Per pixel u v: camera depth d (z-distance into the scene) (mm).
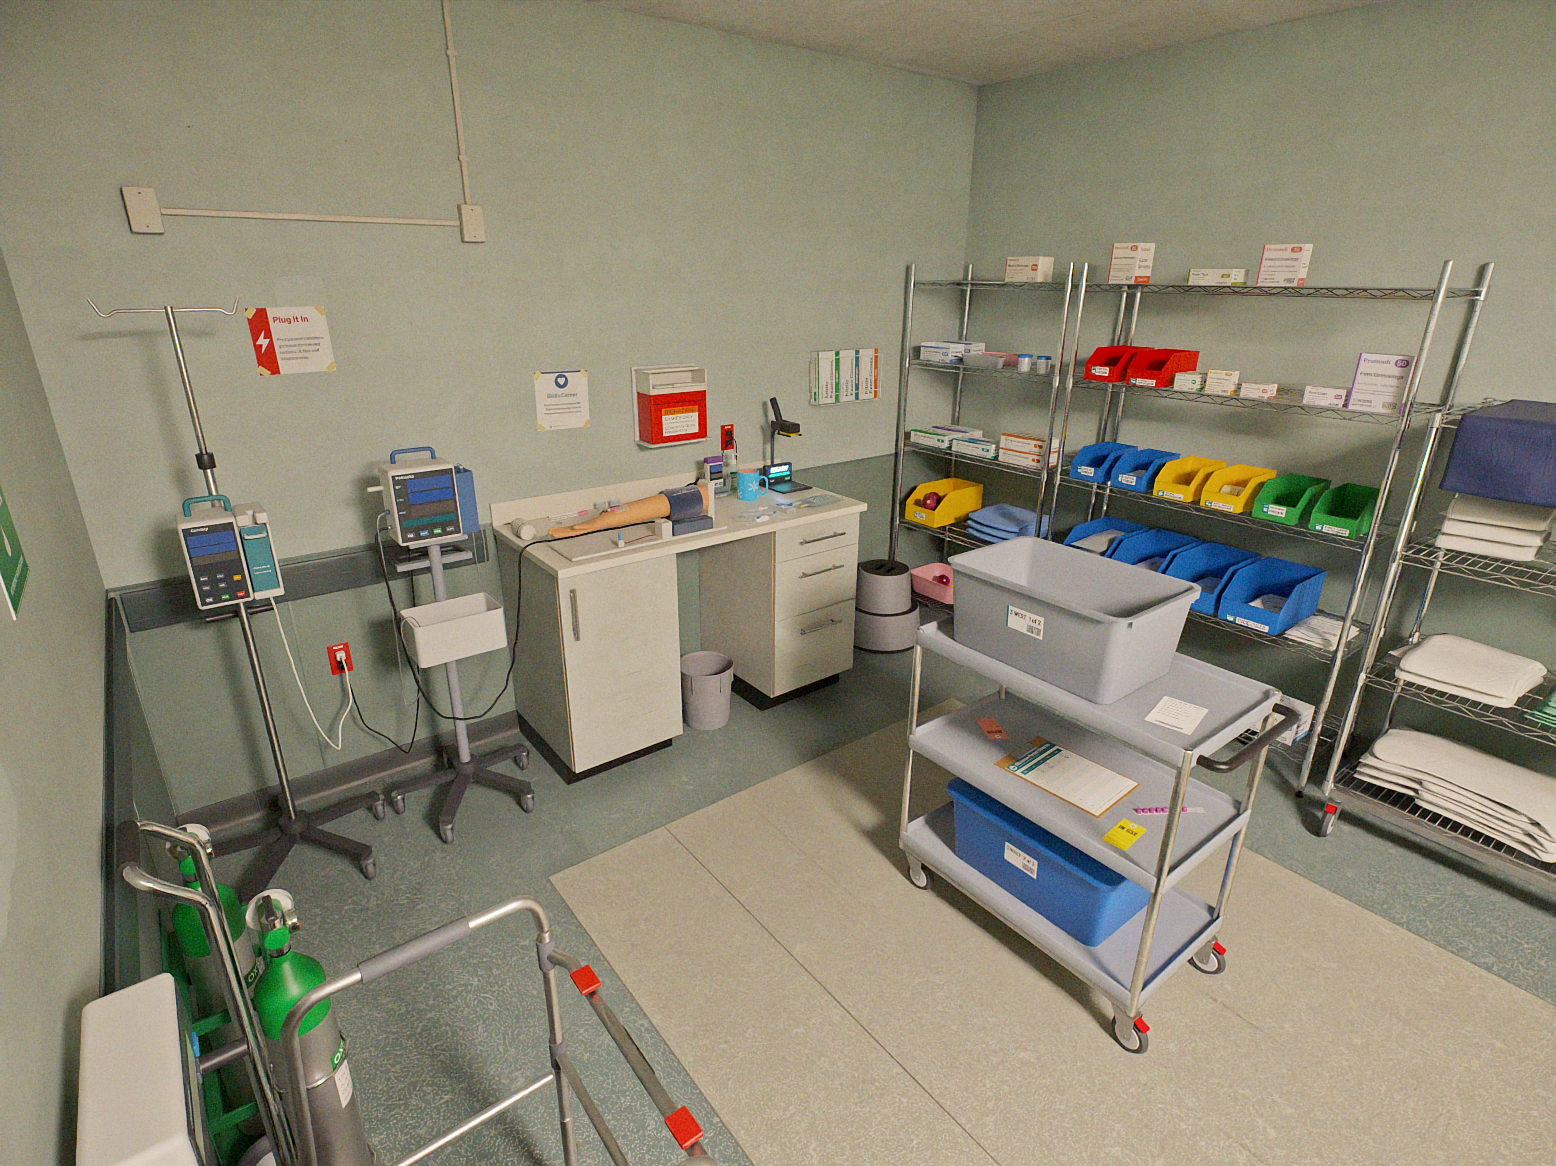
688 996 2177
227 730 2744
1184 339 3457
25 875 891
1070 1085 1946
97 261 2215
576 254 3009
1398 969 2279
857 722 3510
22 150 2070
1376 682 3153
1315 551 3227
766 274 3541
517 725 3417
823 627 3491
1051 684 2042
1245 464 3368
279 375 2547
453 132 2650
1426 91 2677
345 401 2680
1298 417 3176
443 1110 1877
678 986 2207
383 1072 1965
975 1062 2001
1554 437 2149
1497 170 2582
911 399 4320
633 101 2977
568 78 2818
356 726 3007
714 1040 2053
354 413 2707
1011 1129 1845
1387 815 2658
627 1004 2152
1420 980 2244
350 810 2735
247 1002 1490
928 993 2191
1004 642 2124
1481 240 2647
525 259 2902
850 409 4071
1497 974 2266
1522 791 2550
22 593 1232
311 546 2741
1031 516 4076
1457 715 2968
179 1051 814
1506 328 2643
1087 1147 1808
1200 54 3182
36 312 2170
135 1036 820
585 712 2911
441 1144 1387
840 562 3498
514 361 2981
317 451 2671
